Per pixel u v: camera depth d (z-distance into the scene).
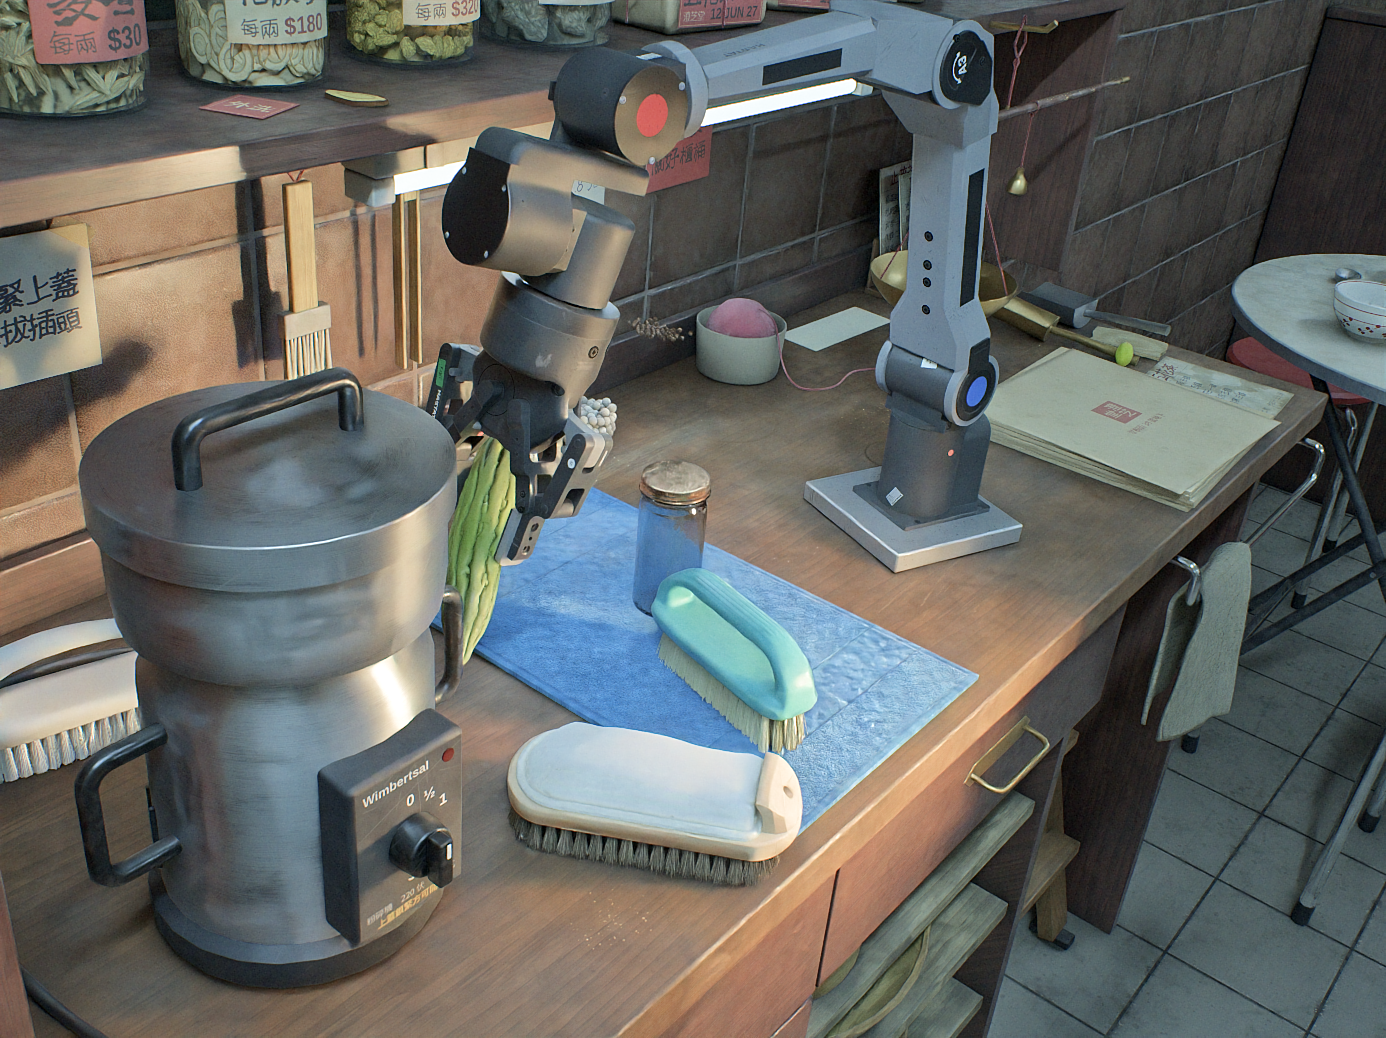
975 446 1.179
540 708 0.945
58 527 0.988
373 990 0.726
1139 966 1.934
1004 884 1.479
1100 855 1.943
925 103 0.986
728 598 0.932
